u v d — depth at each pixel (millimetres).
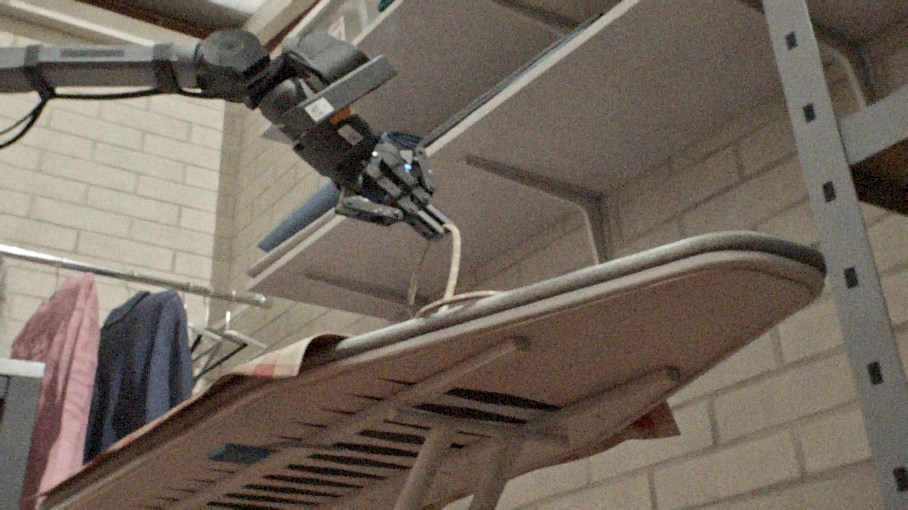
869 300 707
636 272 807
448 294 1037
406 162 1168
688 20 1294
